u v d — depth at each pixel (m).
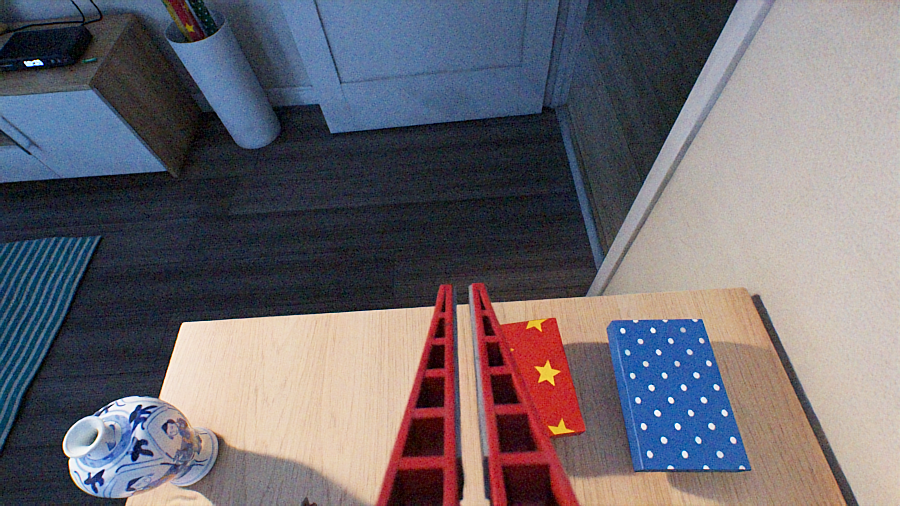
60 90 1.322
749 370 0.488
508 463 0.080
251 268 1.460
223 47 1.429
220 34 1.403
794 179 0.478
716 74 0.582
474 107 1.731
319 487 0.448
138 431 0.364
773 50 0.496
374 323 0.543
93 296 1.434
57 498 1.114
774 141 0.504
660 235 0.805
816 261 0.455
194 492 0.452
